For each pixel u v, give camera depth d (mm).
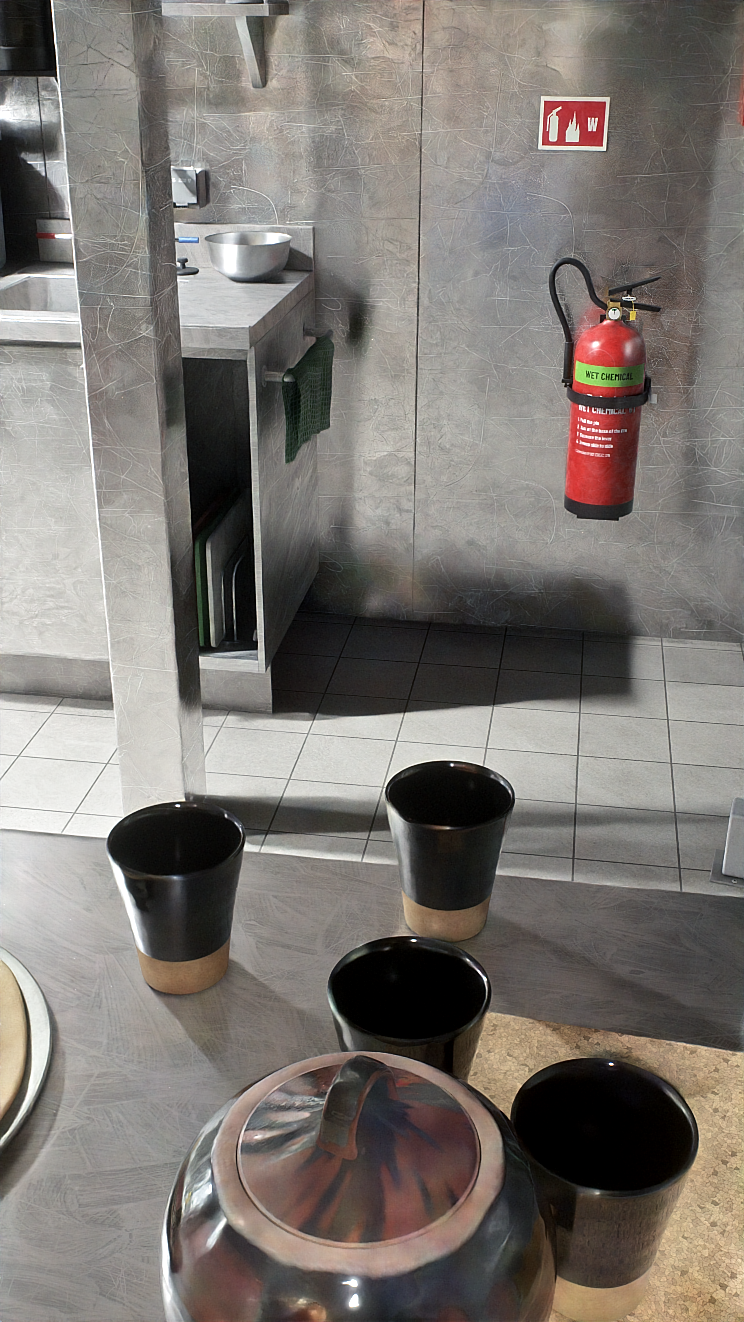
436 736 3043
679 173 3031
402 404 3357
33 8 2074
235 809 2765
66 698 3198
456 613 3579
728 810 2772
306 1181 513
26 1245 683
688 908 939
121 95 2085
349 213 3179
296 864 984
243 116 3122
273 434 2938
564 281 3170
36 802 2785
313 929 916
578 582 3489
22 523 2938
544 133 3035
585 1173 670
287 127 3117
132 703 2557
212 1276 505
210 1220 517
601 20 2923
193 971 844
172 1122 758
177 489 2432
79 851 998
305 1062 585
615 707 3172
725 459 3293
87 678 3167
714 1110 763
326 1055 590
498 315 3227
